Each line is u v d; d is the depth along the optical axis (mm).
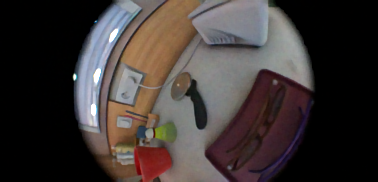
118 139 225
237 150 75
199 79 182
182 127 165
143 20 140
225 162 76
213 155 93
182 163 124
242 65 119
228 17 75
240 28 83
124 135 250
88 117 92
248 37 89
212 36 144
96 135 121
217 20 92
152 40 207
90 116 100
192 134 140
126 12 85
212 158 89
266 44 88
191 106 169
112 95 182
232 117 104
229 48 151
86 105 86
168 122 207
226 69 140
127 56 173
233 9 57
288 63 56
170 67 310
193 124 148
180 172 115
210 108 136
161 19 181
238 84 115
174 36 252
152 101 316
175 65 309
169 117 211
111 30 85
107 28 73
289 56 53
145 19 145
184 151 135
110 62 132
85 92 79
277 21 63
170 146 167
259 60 96
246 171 51
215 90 143
